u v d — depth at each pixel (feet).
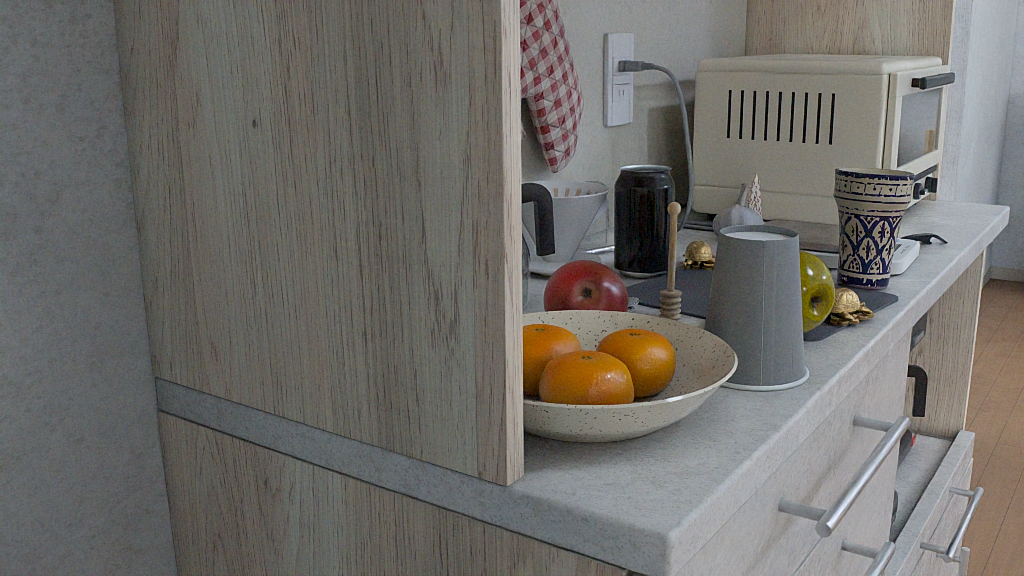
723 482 1.909
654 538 1.725
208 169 2.216
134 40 2.273
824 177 4.093
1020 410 9.741
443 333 1.907
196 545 2.597
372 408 2.073
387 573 2.165
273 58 2.014
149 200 2.374
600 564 1.808
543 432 2.064
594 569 1.819
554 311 2.580
